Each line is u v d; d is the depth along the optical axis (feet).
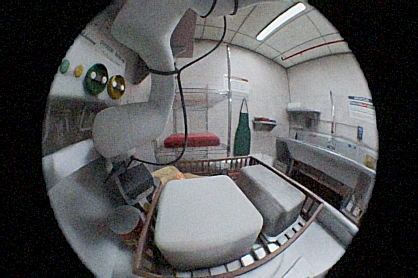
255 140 6.372
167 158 3.619
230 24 2.638
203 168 1.768
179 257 0.262
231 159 1.834
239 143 6.064
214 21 2.506
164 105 0.470
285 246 0.261
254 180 0.990
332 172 2.048
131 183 0.432
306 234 0.383
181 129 5.292
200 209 0.490
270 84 5.668
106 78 0.314
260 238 0.567
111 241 0.256
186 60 4.372
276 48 3.611
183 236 0.314
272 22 1.553
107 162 0.540
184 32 0.734
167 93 0.430
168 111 0.495
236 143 5.985
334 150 2.577
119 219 0.395
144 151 1.384
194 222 0.400
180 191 0.638
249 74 5.242
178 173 1.336
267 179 0.971
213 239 0.310
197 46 4.207
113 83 0.401
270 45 3.562
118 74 0.420
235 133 5.963
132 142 0.385
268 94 5.815
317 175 3.972
